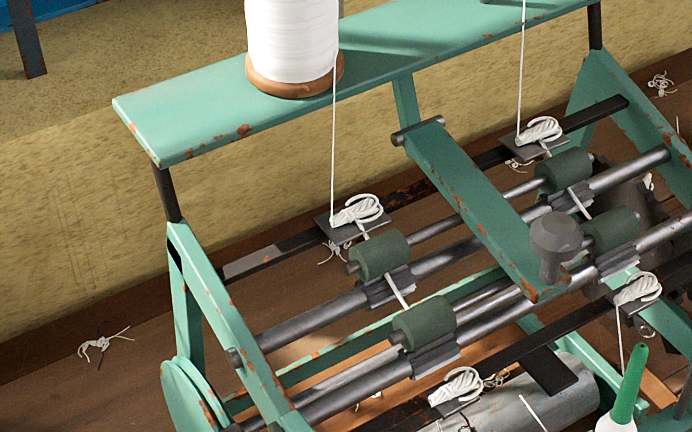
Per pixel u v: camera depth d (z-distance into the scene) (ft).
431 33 2.271
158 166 1.974
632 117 2.557
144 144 2.004
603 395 3.172
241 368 2.063
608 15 4.364
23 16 3.183
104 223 3.509
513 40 4.119
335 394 2.027
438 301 2.082
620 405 2.471
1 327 3.534
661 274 2.437
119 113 2.080
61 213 3.381
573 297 3.627
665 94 4.452
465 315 2.748
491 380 3.267
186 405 2.423
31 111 3.209
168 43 3.475
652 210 2.740
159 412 3.269
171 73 3.354
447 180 2.230
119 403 3.293
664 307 2.733
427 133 2.309
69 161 3.273
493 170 4.104
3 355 3.429
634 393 2.430
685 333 2.697
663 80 4.520
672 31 4.699
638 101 2.527
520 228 2.169
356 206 2.194
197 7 3.634
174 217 2.136
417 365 2.081
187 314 2.307
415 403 2.169
